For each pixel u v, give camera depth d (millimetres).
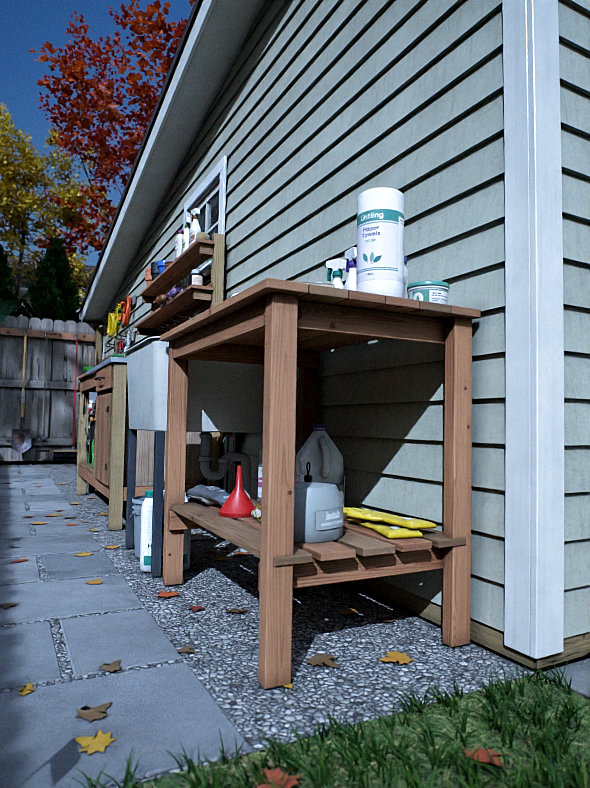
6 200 19562
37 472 5839
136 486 2932
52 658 1291
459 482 1426
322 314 1300
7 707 1061
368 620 1600
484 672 1266
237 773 883
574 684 1201
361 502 1913
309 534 1327
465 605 1422
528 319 1317
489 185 1462
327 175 2216
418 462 1665
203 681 1200
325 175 2220
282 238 2577
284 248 2539
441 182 1622
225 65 3269
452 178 1581
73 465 6872
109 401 2898
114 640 1409
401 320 1406
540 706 1112
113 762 898
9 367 6853
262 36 2886
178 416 1931
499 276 1419
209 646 1391
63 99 13277
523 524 1307
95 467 3260
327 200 2200
